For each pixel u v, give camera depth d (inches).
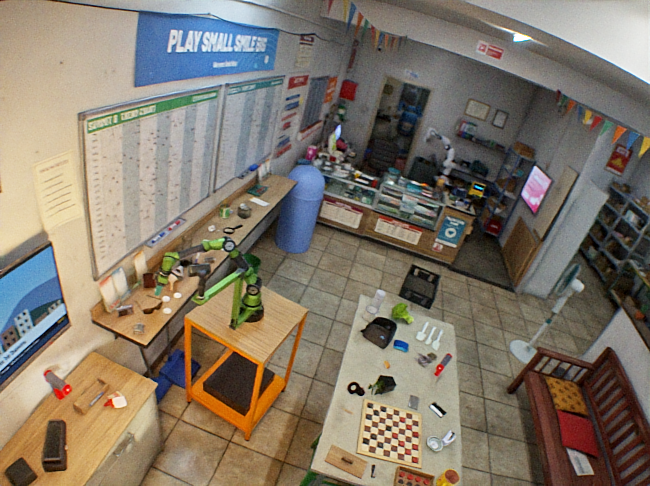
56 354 59.77
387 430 73.92
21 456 47.69
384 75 270.23
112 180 61.88
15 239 44.45
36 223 47.77
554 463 88.36
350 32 215.72
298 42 133.07
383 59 264.76
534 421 105.12
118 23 48.70
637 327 101.24
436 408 81.69
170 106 71.22
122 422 59.96
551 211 175.54
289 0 108.76
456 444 74.15
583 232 173.33
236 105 101.65
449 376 91.79
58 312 51.50
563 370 131.89
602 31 35.63
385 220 196.54
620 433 91.69
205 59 77.64
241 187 130.07
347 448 68.88
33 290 44.95
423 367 92.75
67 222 54.53
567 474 85.36
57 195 50.33
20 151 40.76
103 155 57.21
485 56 137.08
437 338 103.44
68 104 46.18
